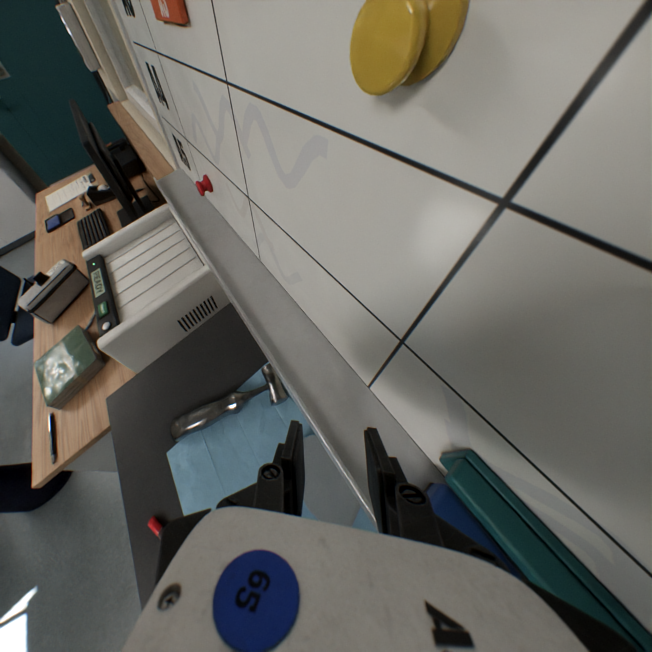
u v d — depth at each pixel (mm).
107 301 628
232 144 246
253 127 194
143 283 671
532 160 69
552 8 55
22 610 1003
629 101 53
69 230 1225
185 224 428
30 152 2268
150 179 1388
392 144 103
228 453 435
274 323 302
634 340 69
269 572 58
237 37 158
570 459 101
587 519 107
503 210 81
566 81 58
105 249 749
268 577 56
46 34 1957
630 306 67
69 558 1071
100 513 1145
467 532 160
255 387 492
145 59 379
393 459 120
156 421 486
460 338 119
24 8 1830
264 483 100
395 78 71
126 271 710
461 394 137
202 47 204
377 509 107
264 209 254
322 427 232
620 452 85
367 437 127
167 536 88
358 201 135
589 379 82
